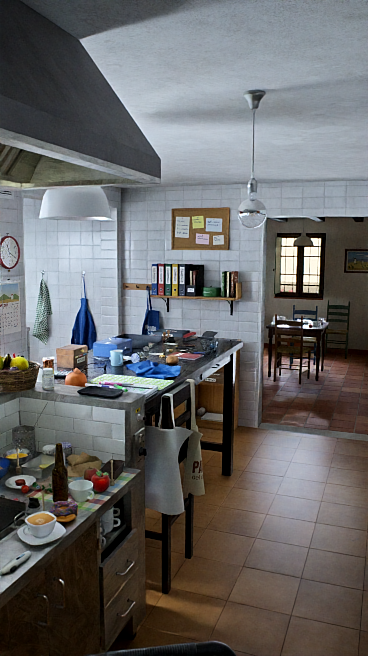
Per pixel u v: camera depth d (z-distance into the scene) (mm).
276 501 3896
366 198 4864
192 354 3652
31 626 1650
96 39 1643
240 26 1538
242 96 2259
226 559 3148
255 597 2792
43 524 1746
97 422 2415
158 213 5596
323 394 6847
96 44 1684
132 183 1741
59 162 1850
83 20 1501
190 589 2859
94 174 1818
